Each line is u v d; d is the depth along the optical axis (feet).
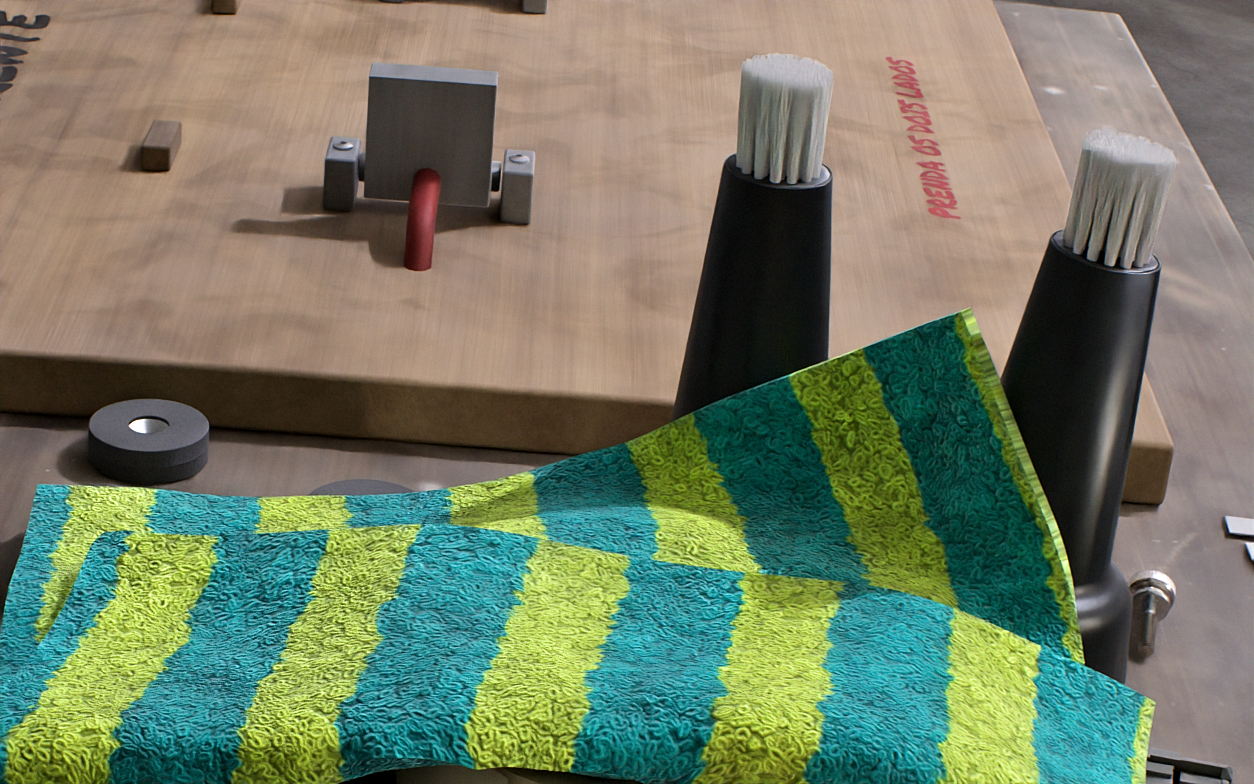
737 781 1.712
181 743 1.753
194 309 2.422
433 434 2.337
